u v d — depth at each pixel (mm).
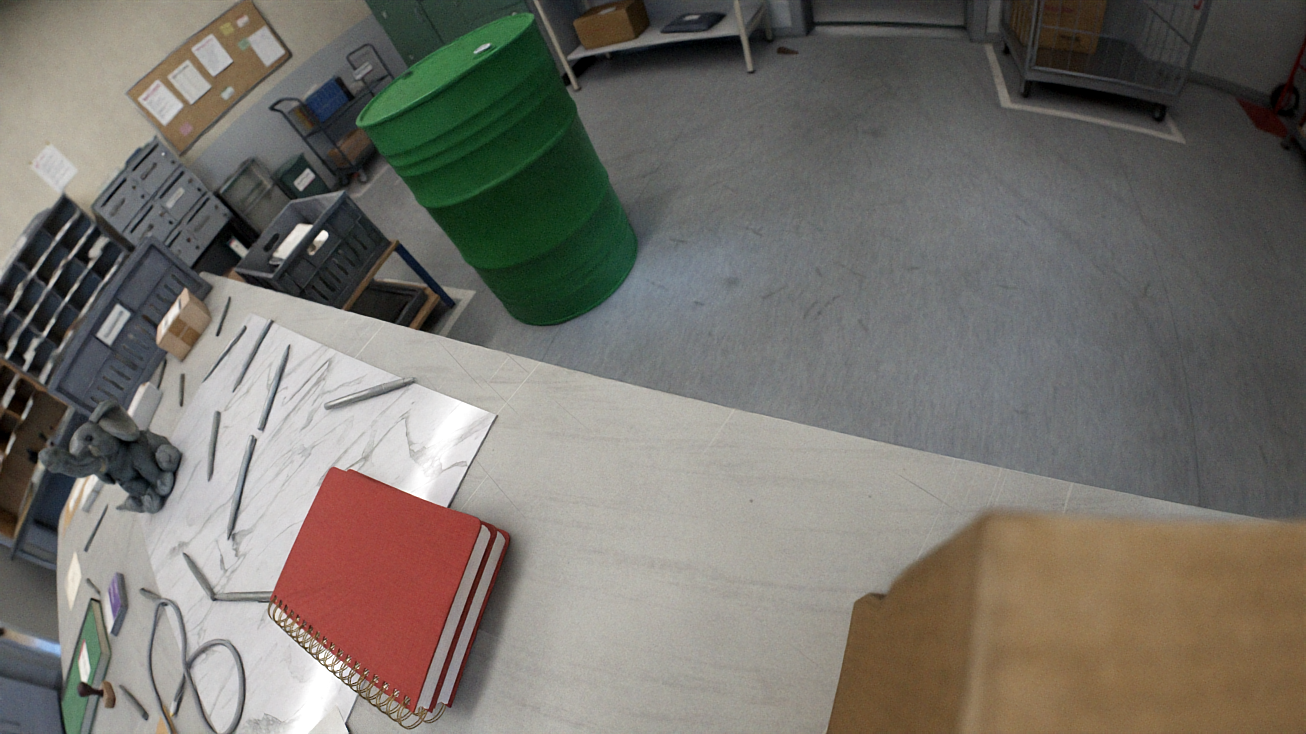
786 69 2225
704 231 1663
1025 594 57
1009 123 1532
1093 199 1210
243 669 360
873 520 297
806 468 334
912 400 1094
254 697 336
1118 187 1196
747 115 2043
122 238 1999
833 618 270
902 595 123
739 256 1543
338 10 2965
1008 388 1016
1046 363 1008
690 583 313
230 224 2710
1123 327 963
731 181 1784
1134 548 52
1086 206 1206
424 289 1883
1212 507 639
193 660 381
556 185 1258
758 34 2542
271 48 2583
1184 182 1096
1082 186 1253
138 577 517
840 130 1785
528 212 1257
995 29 1847
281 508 478
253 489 518
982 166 1446
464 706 298
